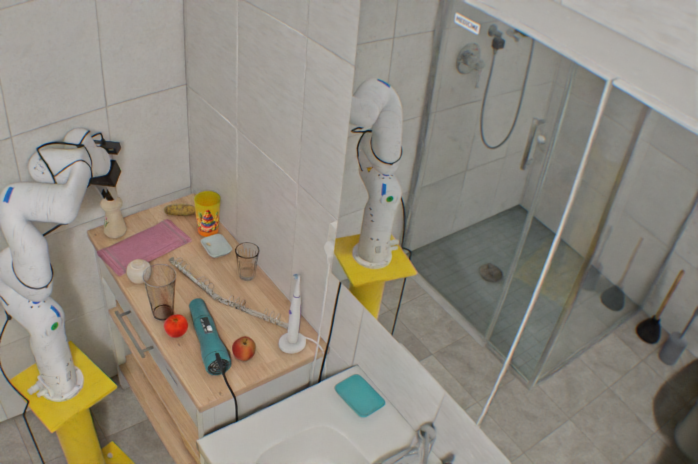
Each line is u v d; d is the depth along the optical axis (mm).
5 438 2543
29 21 1667
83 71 1855
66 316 2429
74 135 1780
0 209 1410
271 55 1558
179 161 2248
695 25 654
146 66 1950
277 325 1887
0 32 1643
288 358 1804
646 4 694
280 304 1945
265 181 1831
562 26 736
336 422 1598
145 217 2228
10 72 1736
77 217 2180
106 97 1951
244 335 1863
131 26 1836
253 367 1784
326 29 1326
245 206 2003
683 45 673
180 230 2157
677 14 666
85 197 2147
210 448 1550
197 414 1786
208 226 2123
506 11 757
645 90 620
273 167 1762
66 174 1484
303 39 1415
